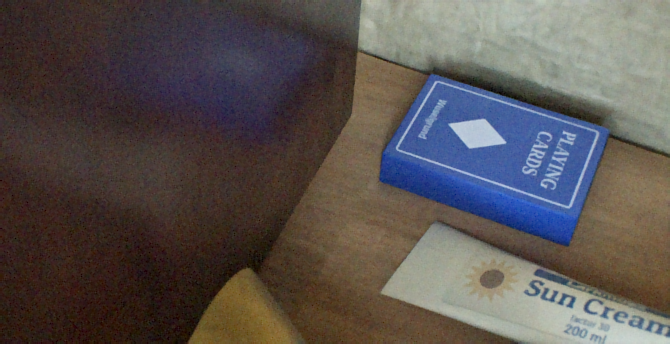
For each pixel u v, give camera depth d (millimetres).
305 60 391
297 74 387
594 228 449
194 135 306
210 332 301
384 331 403
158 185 292
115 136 256
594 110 498
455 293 408
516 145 458
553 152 456
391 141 456
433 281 415
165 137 286
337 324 404
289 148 408
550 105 507
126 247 284
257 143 367
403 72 522
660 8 459
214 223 349
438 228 442
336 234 439
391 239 438
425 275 419
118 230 275
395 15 520
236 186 359
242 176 362
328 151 471
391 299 415
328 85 435
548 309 392
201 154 317
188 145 304
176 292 334
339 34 426
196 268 346
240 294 316
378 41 532
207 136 317
